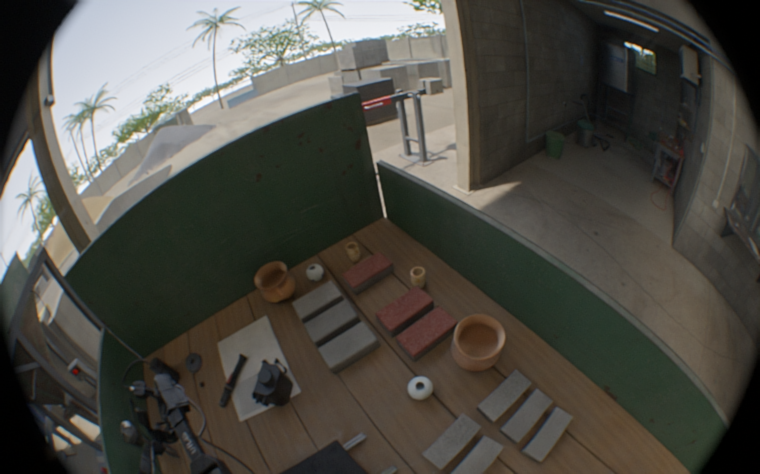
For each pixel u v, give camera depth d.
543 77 2.800
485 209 2.773
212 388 0.835
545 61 2.653
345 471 0.574
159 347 0.985
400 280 1.151
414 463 0.594
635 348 0.441
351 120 1.086
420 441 0.649
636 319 0.446
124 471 0.247
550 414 0.587
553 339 0.768
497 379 0.754
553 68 2.840
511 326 0.890
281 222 1.148
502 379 0.750
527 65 2.419
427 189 1.025
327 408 0.772
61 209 0.688
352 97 1.027
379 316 0.962
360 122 1.115
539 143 3.535
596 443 0.450
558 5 2.155
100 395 0.422
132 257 0.747
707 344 0.767
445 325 0.889
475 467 0.520
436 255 1.229
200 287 1.032
